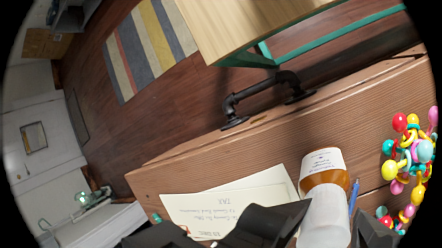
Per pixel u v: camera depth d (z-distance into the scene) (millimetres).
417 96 139
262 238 69
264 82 347
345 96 189
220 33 317
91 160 2153
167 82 1306
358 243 78
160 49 1268
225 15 305
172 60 1245
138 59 1377
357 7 695
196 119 1271
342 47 801
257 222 73
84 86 1852
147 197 380
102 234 1126
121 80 1513
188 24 338
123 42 1418
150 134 1492
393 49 656
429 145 81
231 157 269
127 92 1507
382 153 176
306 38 876
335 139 203
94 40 1616
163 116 1388
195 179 308
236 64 438
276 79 336
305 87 942
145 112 1463
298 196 237
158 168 341
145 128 1503
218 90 1158
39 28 1366
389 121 166
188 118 1296
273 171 245
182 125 1331
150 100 1411
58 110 2084
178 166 317
